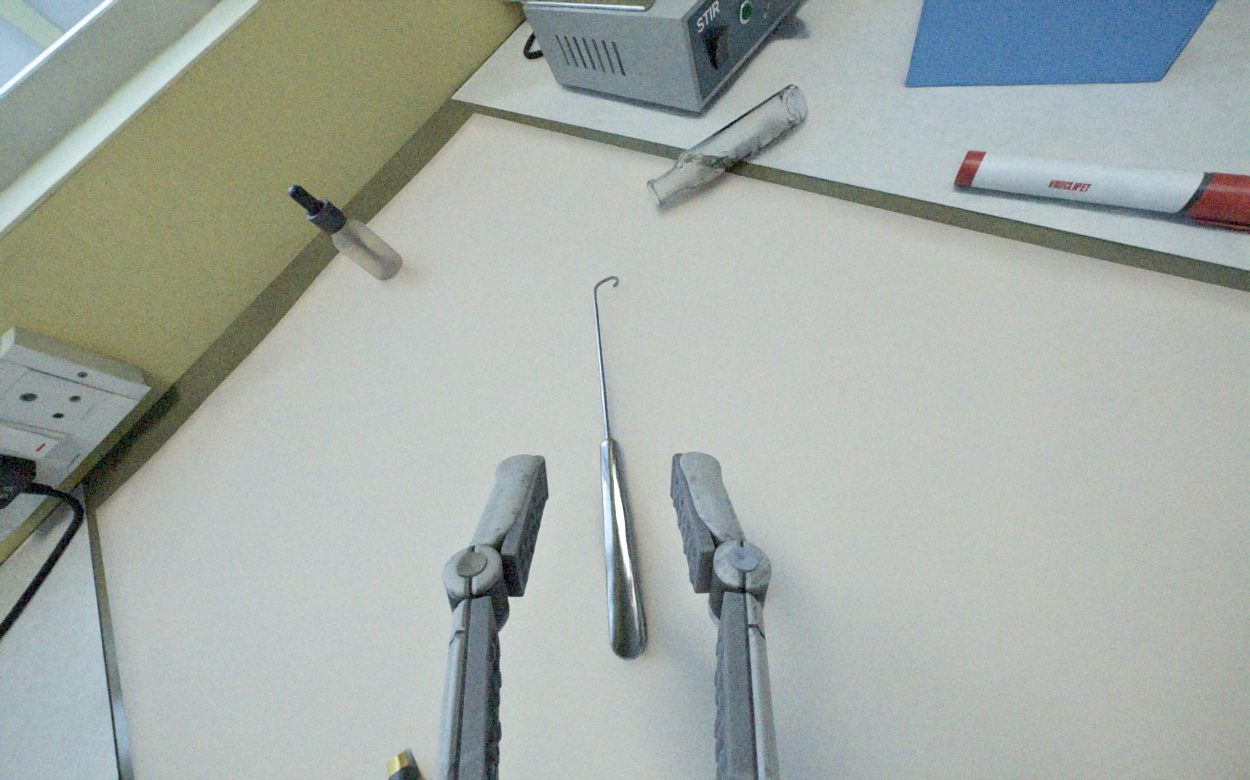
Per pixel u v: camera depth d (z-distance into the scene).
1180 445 0.163
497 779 0.065
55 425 0.375
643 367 0.262
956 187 0.241
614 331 0.282
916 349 0.213
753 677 0.070
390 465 0.299
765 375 0.233
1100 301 0.194
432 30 0.480
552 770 0.190
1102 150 0.222
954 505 0.180
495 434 0.280
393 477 0.294
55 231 0.356
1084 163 0.204
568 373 0.280
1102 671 0.146
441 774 0.059
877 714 0.161
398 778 0.200
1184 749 0.134
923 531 0.180
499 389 0.295
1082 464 0.171
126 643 0.314
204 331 0.455
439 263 0.380
